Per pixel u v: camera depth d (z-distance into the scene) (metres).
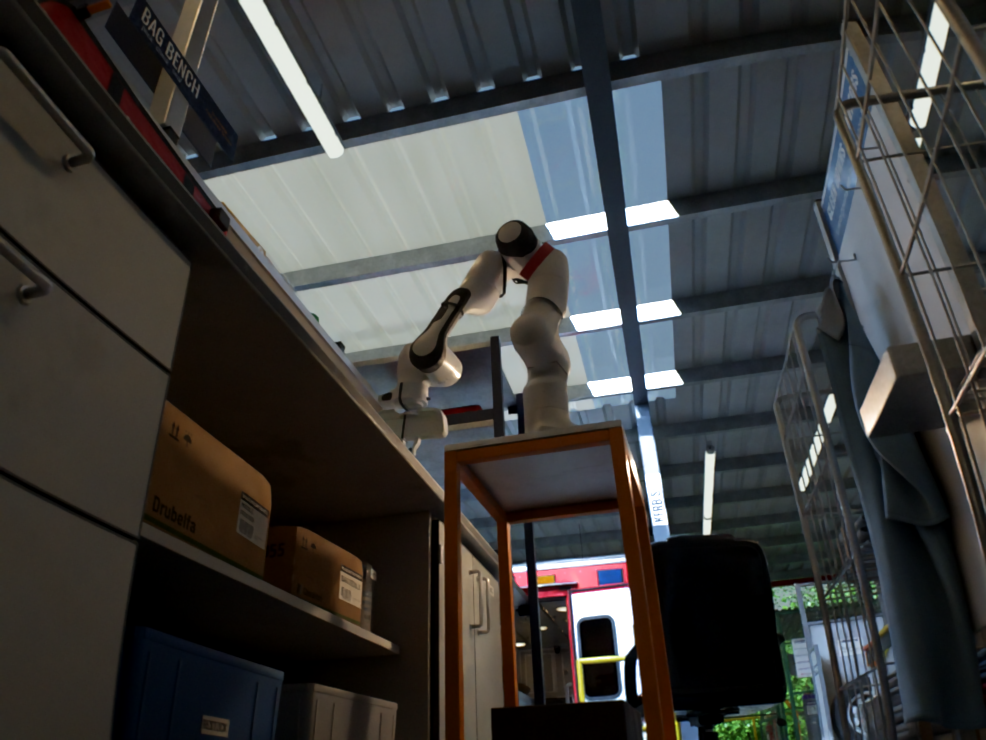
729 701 2.801
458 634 1.388
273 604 1.352
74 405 0.775
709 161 4.424
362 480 1.817
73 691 0.701
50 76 0.773
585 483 1.761
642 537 1.796
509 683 1.727
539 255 1.952
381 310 5.666
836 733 7.002
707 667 2.823
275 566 1.474
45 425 0.729
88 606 0.747
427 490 1.892
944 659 1.591
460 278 5.385
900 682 1.587
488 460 1.556
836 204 2.249
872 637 1.886
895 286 1.854
